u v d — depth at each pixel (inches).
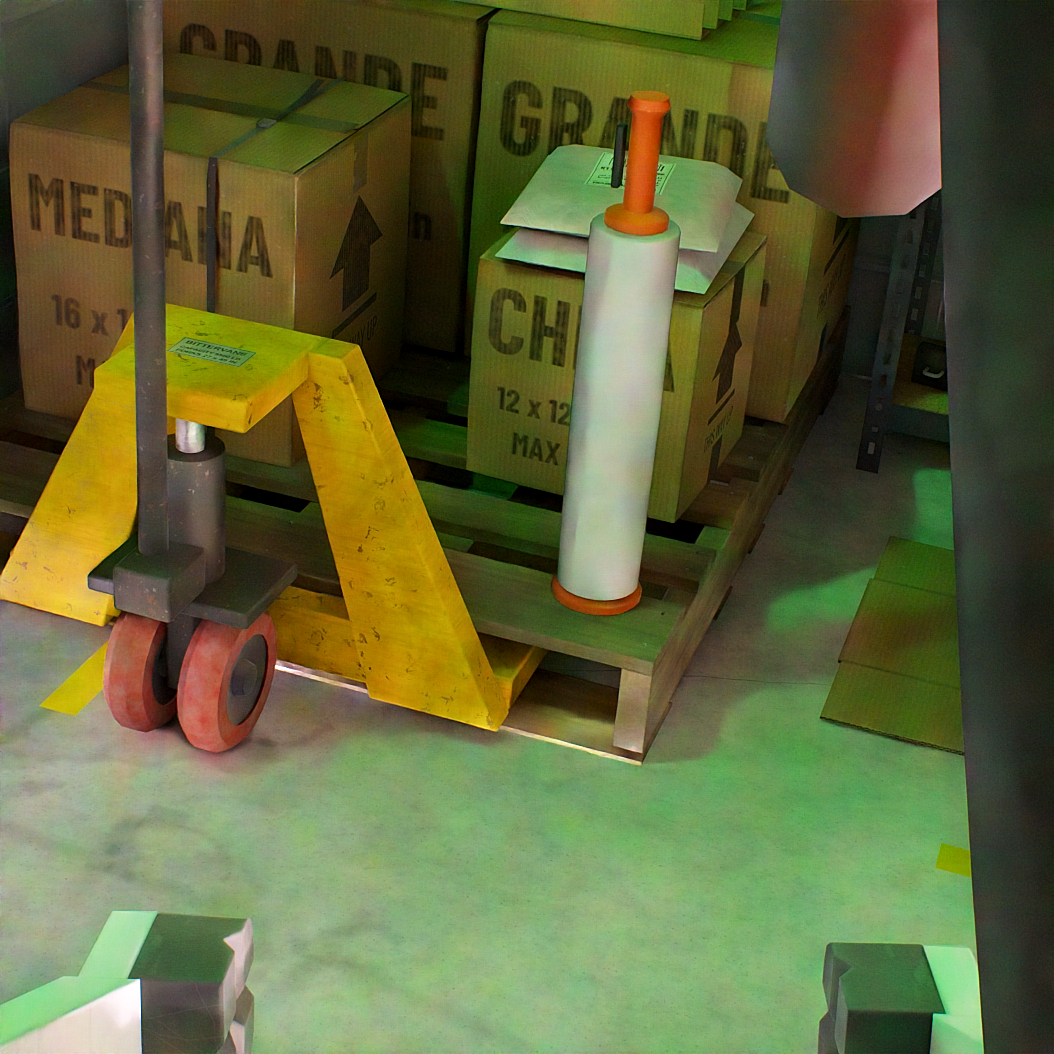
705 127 104.85
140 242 74.95
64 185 98.28
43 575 94.75
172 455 82.43
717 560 98.29
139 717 87.06
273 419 100.40
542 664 97.35
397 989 75.95
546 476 100.94
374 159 103.27
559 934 79.51
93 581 85.25
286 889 80.71
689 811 87.52
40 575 94.82
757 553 109.14
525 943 78.87
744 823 87.04
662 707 92.36
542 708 92.69
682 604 93.82
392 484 85.68
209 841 83.09
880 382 119.60
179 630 86.36
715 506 101.43
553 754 90.61
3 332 112.43
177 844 82.75
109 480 90.85
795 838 86.36
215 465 82.73
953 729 94.21
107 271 99.64
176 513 83.21
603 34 105.56
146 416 78.46
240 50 112.18
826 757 92.06
